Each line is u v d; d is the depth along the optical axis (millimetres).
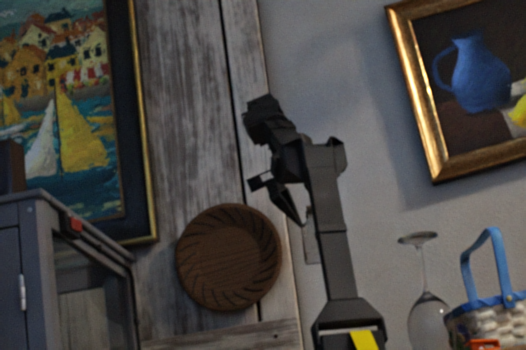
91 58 2809
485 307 2195
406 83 2666
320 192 1923
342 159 1978
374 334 1833
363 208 2647
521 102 2619
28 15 2877
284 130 2151
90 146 2750
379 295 2589
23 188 2237
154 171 2724
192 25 2802
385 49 2735
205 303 2586
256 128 2193
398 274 2592
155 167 2726
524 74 2634
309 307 2614
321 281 2624
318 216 1906
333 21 2780
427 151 2619
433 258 2585
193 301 2625
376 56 2735
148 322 2633
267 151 2678
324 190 1926
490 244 2567
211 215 2634
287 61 2777
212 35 2784
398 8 2724
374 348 1800
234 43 2765
